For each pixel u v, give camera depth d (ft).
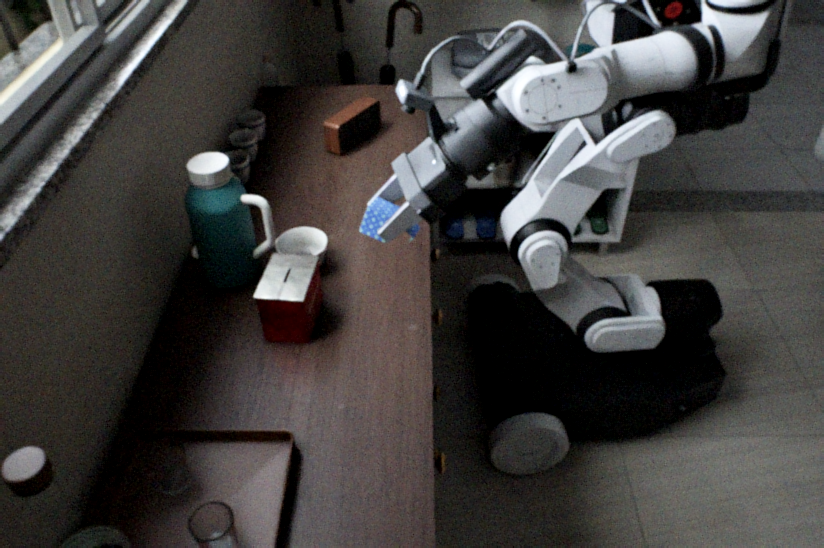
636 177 9.354
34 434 2.371
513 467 5.671
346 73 7.211
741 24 2.550
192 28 4.042
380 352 3.276
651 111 4.476
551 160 5.064
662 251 8.092
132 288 3.198
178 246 3.814
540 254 5.024
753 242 8.210
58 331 2.536
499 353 5.994
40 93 2.515
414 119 5.104
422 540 2.536
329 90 5.505
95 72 2.913
